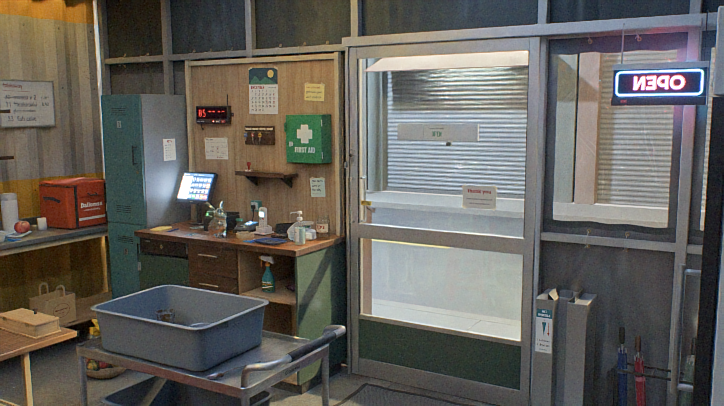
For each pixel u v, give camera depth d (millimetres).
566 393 3393
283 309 4601
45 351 4898
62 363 4663
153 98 4656
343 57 4308
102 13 5292
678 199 3377
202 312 2562
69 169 5202
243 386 1978
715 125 1837
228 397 2554
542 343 3423
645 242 3483
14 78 4805
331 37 4352
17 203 4899
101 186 4922
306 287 4057
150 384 2586
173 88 5056
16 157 4869
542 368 3439
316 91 4348
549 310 3384
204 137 4877
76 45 5224
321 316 4218
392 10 4106
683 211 3370
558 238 3706
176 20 4981
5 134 4788
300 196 4514
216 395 2586
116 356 2243
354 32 4175
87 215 4843
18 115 4802
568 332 3349
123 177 4720
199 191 4759
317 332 4191
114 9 5290
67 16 5142
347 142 4232
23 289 4983
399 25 4092
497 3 3772
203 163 4913
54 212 4791
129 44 5269
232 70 4673
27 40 4843
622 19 3340
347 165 4250
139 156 4614
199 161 4930
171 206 4862
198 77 4836
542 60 3627
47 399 4080
